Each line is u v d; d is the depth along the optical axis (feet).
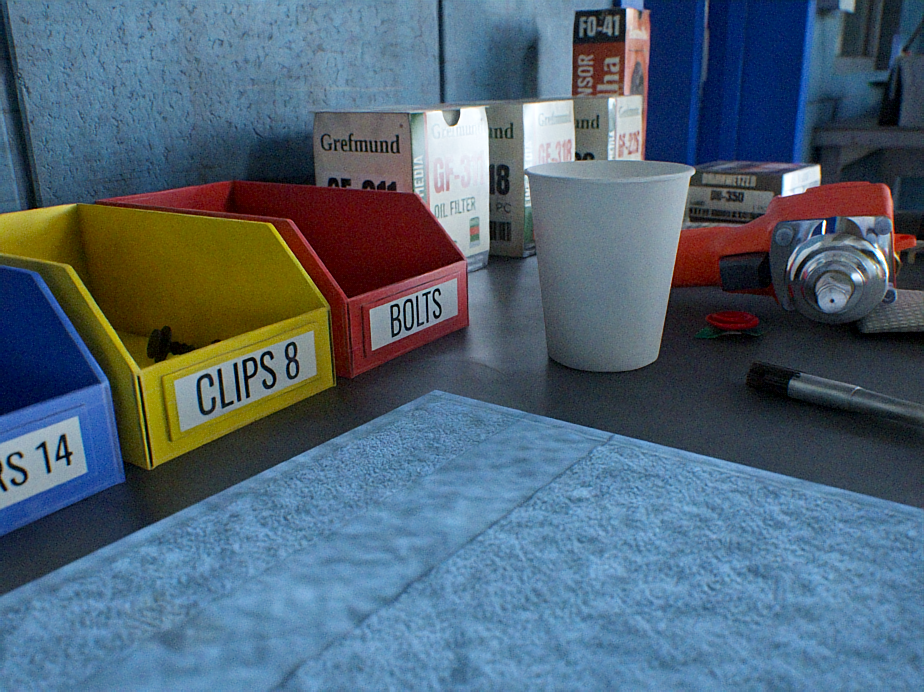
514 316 1.644
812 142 6.747
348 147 1.866
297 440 1.103
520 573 0.769
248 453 1.068
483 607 0.722
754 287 1.530
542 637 0.681
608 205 1.205
